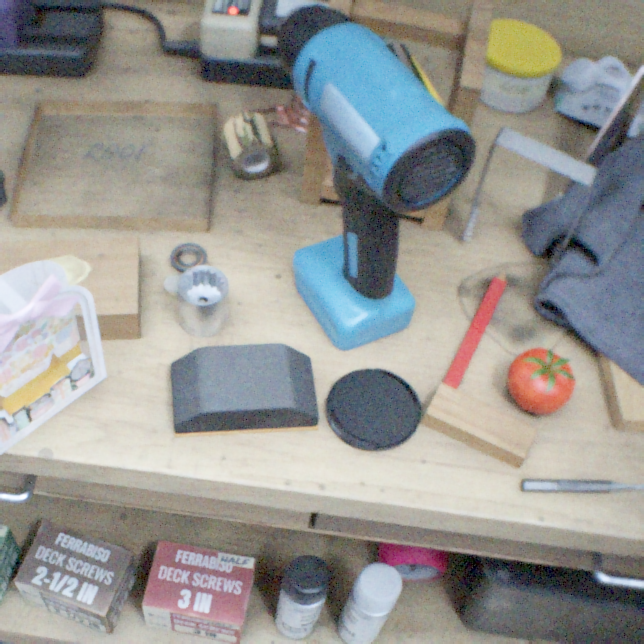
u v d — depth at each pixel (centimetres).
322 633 140.1
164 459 74.4
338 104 60.4
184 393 74.4
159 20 97.5
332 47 60.6
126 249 79.4
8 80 95.9
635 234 79.5
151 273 82.9
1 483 91.3
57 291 63.8
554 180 87.3
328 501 73.6
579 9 90.9
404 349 78.4
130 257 78.9
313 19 62.5
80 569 135.7
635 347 75.3
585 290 76.7
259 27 88.3
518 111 91.2
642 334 75.9
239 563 135.3
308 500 74.1
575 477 72.6
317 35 61.6
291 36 63.5
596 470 72.8
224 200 86.6
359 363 77.9
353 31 60.5
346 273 74.9
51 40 92.7
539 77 87.1
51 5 94.5
